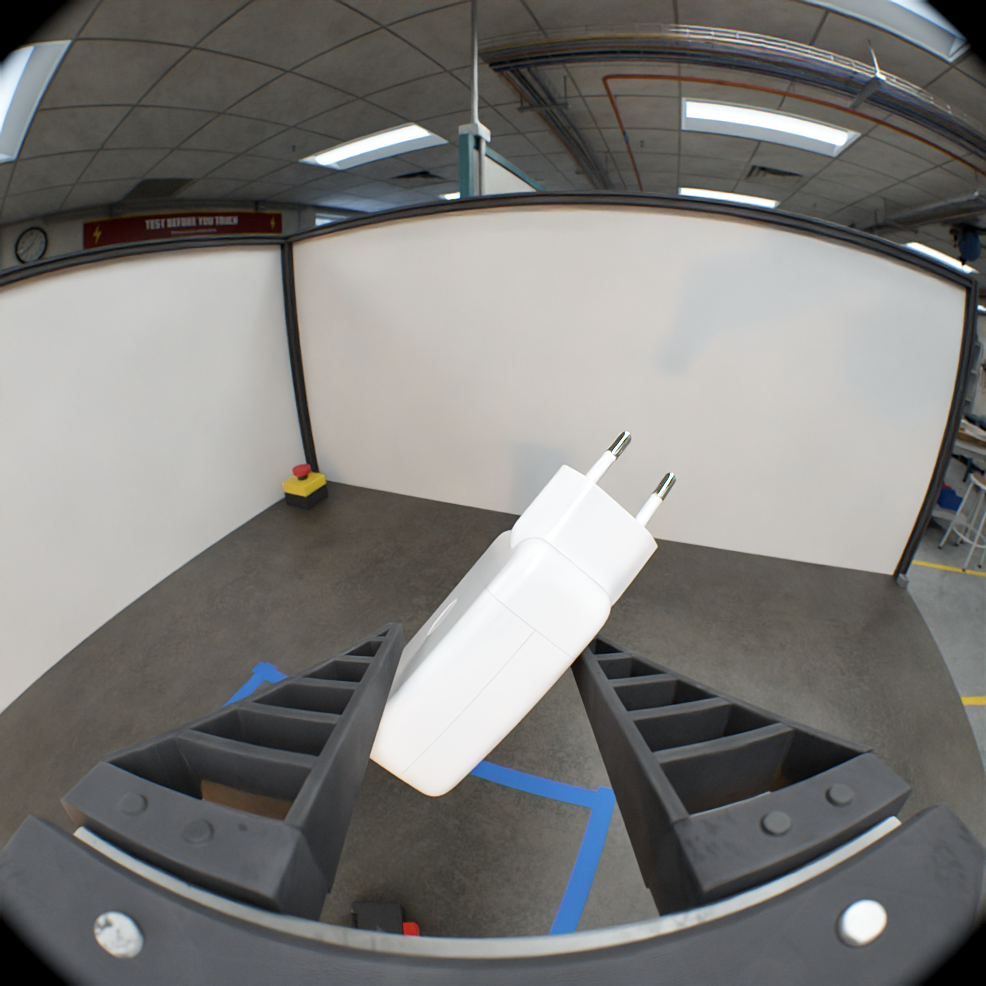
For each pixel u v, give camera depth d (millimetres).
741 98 1414
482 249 619
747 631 505
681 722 69
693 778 56
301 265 741
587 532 105
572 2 877
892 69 506
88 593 452
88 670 389
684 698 80
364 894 234
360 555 691
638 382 628
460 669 92
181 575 615
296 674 83
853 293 434
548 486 111
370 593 604
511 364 690
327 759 55
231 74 1083
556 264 592
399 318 723
